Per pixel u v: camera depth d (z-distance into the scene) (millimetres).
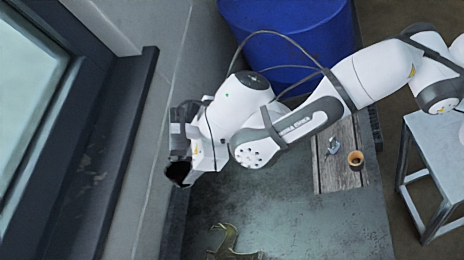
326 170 1021
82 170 682
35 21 638
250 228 918
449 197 1028
